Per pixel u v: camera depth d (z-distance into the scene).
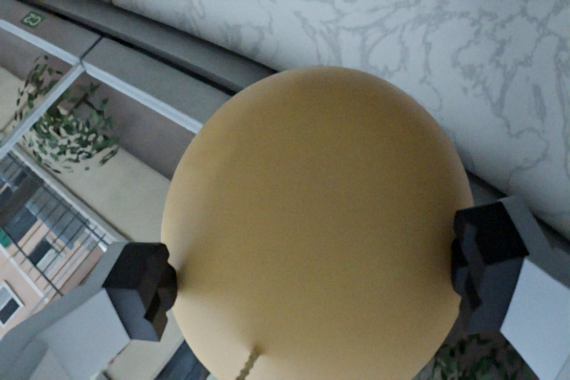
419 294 0.050
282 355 0.062
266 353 0.064
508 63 0.134
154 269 0.081
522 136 0.144
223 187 0.079
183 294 0.085
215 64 0.345
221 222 0.076
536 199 0.148
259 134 0.078
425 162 0.057
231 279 0.071
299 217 0.063
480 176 0.191
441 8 0.158
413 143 0.060
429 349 0.052
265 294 0.064
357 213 0.057
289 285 0.061
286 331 0.061
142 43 0.396
